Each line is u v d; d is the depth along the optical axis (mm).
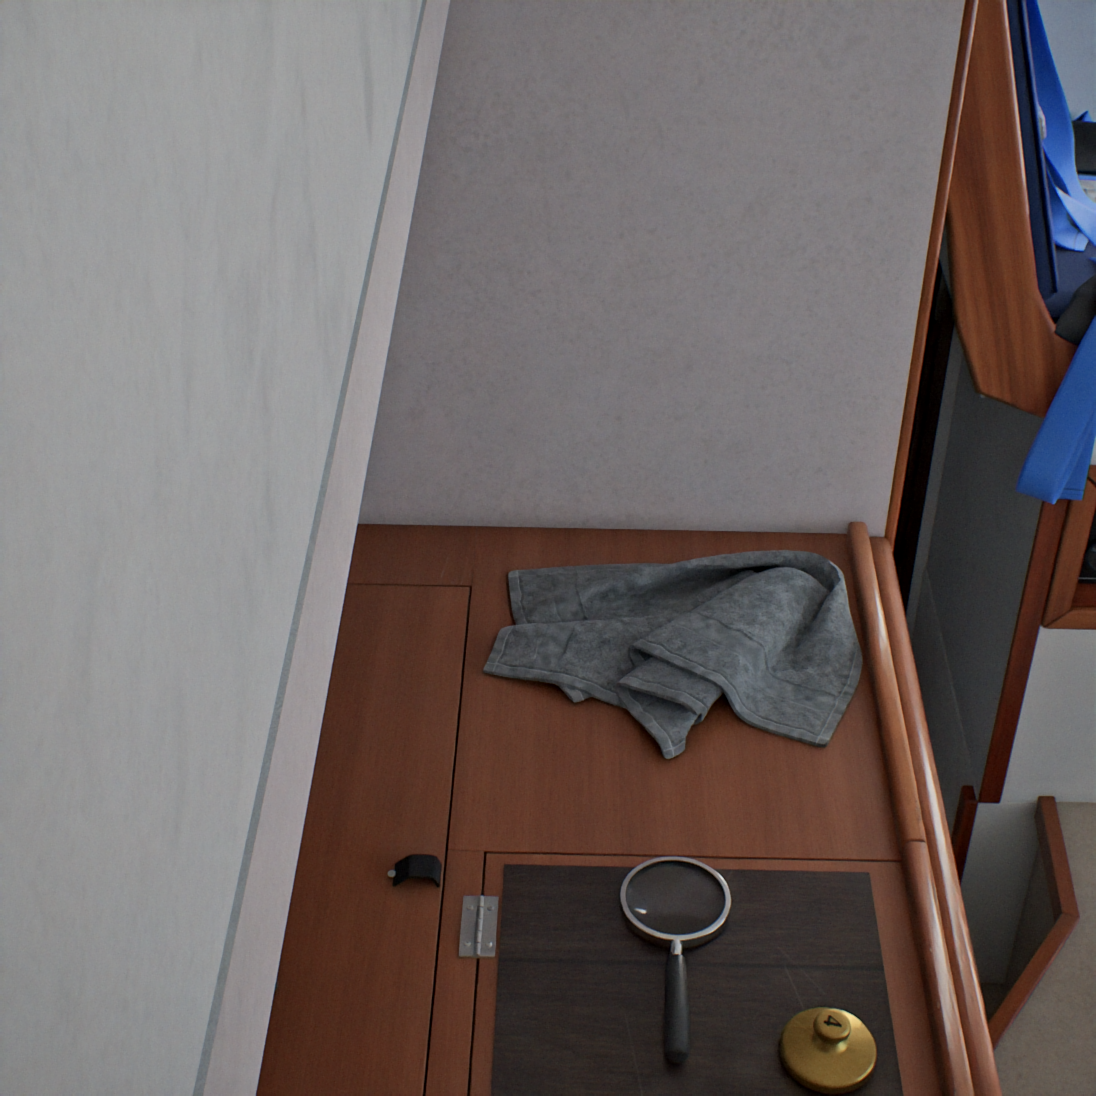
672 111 1451
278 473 506
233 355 437
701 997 1276
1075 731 2520
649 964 1299
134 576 343
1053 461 2166
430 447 1656
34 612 280
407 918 1333
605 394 1617
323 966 1297
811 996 1278
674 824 1409
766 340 1579
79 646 306
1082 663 2443
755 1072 1227
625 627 1564
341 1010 1267
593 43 1418
